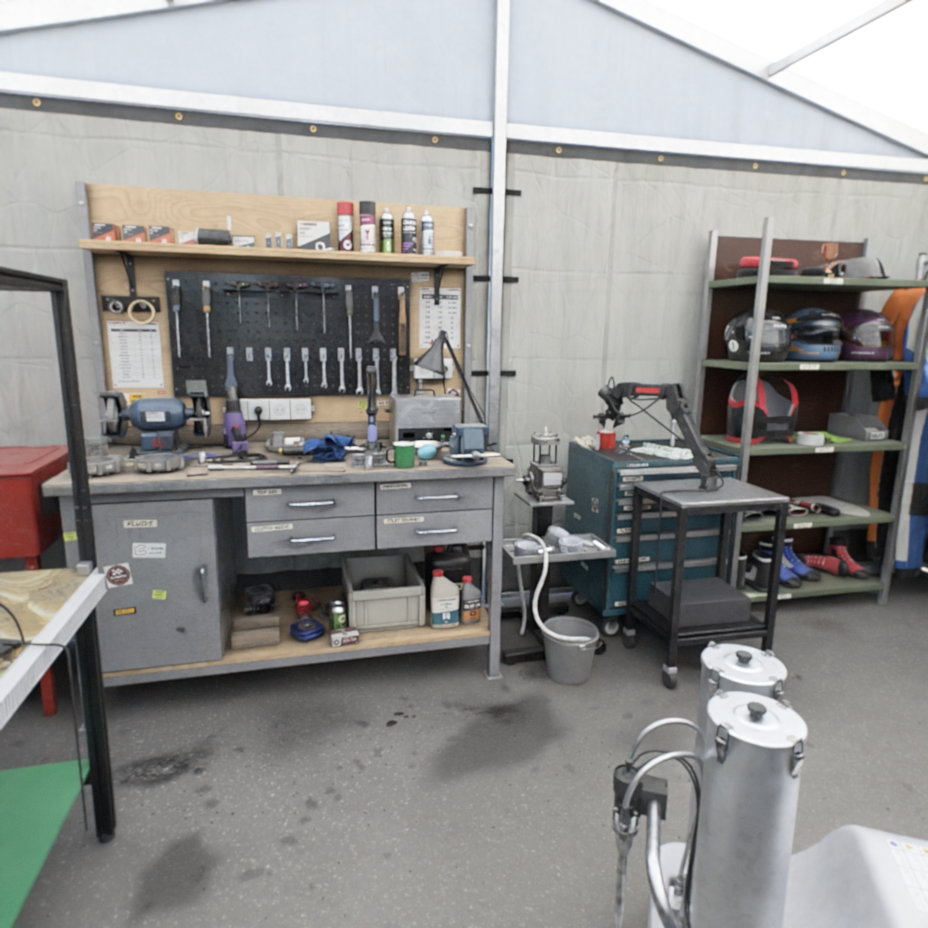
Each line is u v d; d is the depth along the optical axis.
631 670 2.657
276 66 2.613
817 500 3.503
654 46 2.968
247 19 2.559
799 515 3.215
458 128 2.805
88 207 2.483
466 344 2.916
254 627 2.517
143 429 2.497
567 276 3.092
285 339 2.734
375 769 2.043
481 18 2.766
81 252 2.577
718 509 2.418
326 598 2.838
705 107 3.083
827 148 3.280
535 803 1.906
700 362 3.244
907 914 1.158
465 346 2.918
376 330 2.785
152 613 2.210
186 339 2.641
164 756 2.096
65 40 2.432
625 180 3.063
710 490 2.551
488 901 1.582
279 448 2.499
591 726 2.278
